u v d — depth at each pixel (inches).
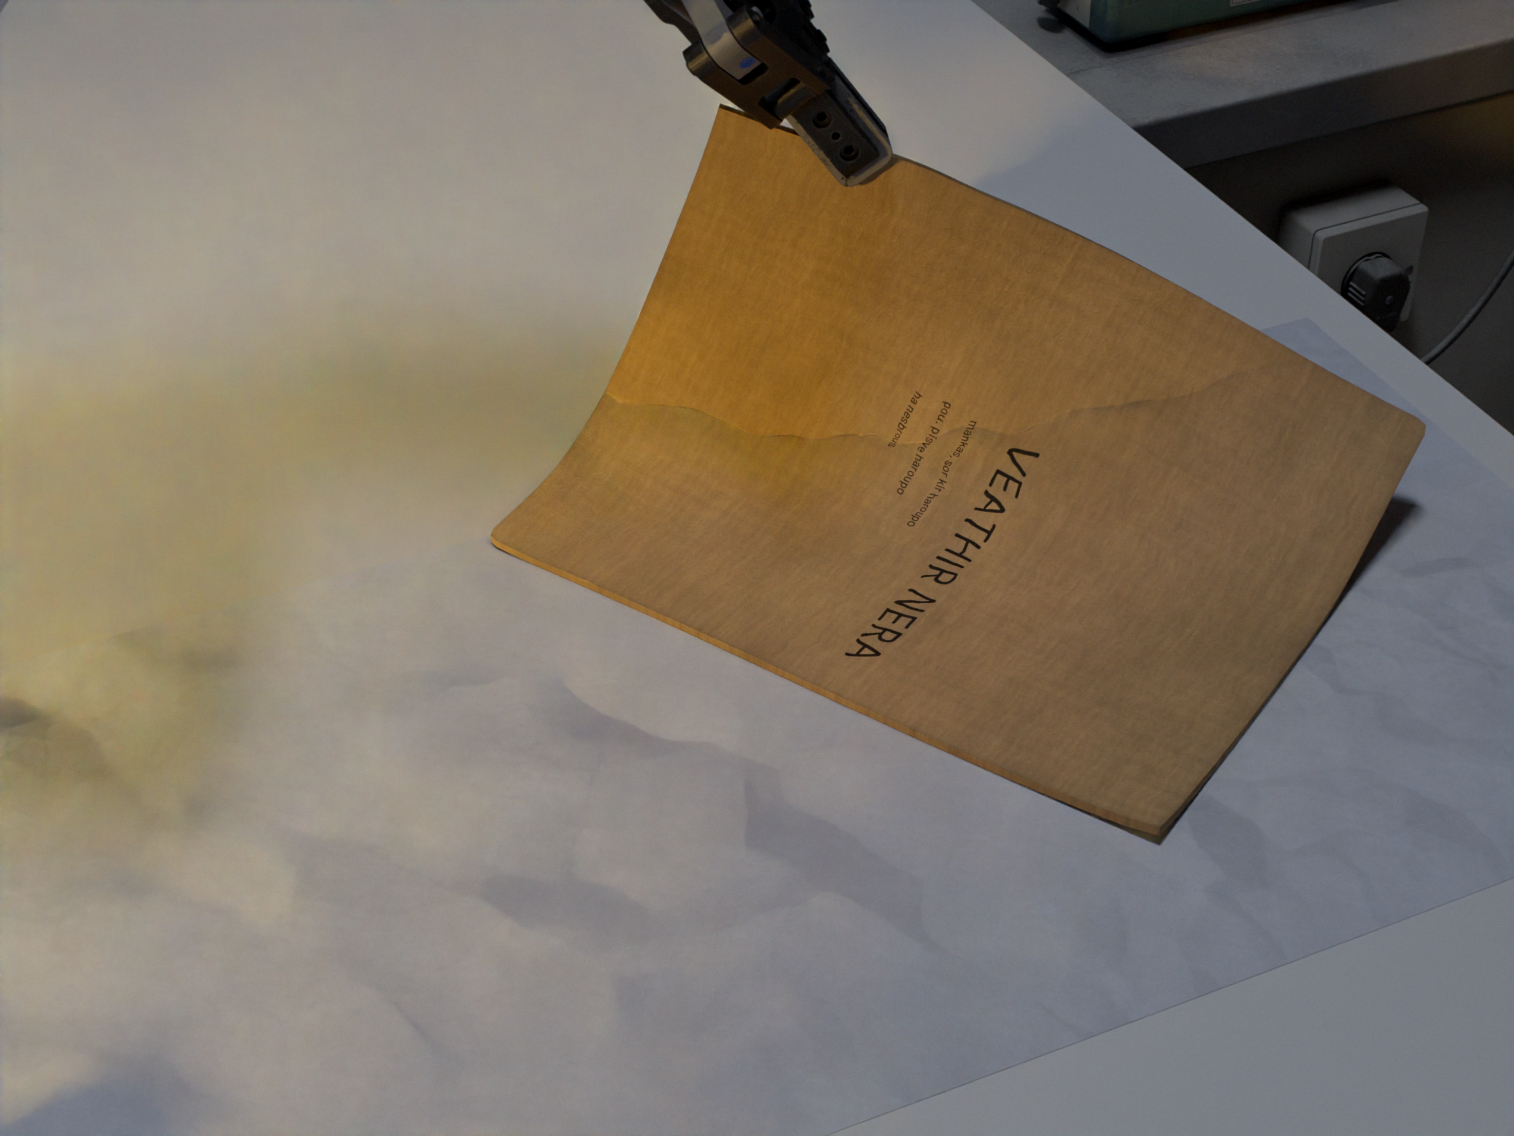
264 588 30.21
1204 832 25.86
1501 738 27.00
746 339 30.68
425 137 41.29
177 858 26.00
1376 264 52.16
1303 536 29.50
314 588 30.16
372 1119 22.81
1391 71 49.83
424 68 43.80
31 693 28.52
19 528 31.52
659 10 26.28
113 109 42.76
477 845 26.04
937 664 28.26
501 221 38.52
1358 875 25.21
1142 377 30.04
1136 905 24.95
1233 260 36.69
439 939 24.84
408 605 29.79
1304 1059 23.10
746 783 26.77
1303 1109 22.57
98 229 38.77
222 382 34.53
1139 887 25.17
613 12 45.76
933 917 24.90
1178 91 48.82
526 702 28.10
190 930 25.05
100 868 25.89
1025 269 29.55
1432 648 28.43
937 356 30.22
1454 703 27.55
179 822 26.49
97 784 27.08
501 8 46.12
